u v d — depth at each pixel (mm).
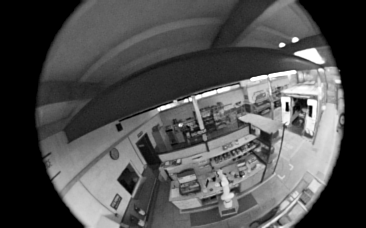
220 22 353
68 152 438
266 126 1666
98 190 675
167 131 5982
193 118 6316
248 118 2452
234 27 307
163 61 450
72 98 264
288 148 2130
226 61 524
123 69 583
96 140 1221
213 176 1984
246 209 1139
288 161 1667
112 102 514
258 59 531
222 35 439
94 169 871
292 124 3111
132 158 2233
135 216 977
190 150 2061
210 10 246
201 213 1487
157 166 3979
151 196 2051
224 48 456
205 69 527
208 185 1748
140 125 3353
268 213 435
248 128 2085
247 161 2006
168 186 2791
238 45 699
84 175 573
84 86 385
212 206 1642
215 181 1804
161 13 220
